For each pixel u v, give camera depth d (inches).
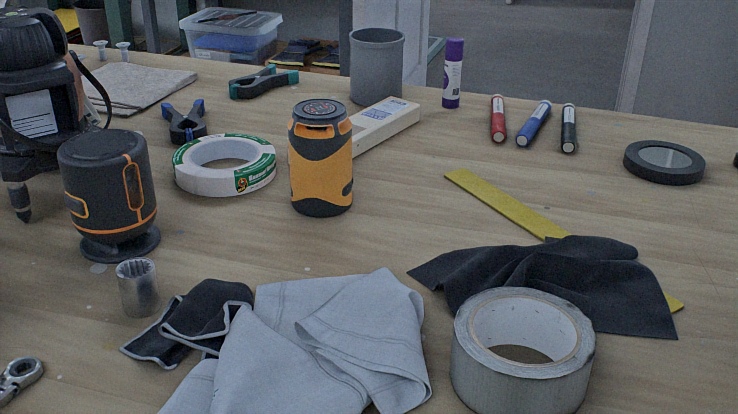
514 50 159.55
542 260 24.30
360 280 24.12
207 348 21.27
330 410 18.65
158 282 24.83
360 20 87.27
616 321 23.16
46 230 27.71
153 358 20.71
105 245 26.21
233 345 20.53
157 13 137.44
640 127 37.44
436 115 38.43
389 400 19.64
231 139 33.12
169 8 136.04
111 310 23.42
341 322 22.22
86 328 22.59
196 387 19.81
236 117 37.84
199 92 41.03
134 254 26.01
